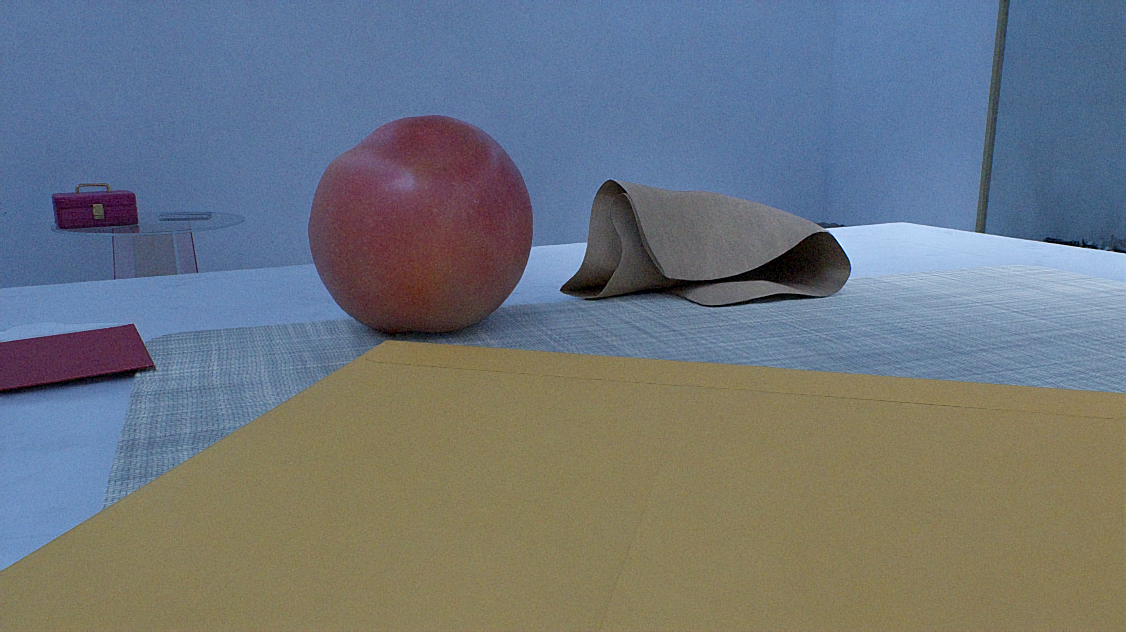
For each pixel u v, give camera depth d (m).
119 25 3.203
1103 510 0.184
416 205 0.296
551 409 0.241
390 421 0.232
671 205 0.404
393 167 0.300
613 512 0.183
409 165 0.300
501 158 0.322
